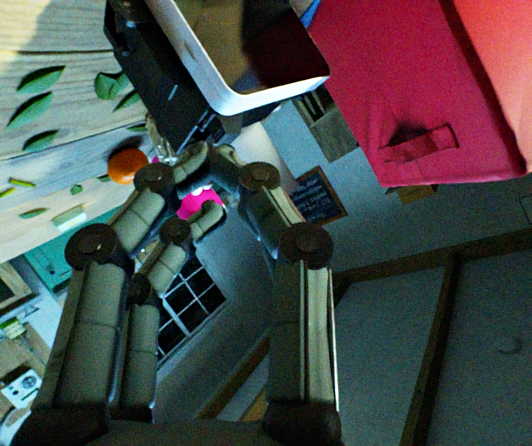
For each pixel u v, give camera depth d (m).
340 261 3.521
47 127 0.261
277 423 0.061
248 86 0.178
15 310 1.870
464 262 2.527
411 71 0.267
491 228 2.286
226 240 3.764
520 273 2.001
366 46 0.308
